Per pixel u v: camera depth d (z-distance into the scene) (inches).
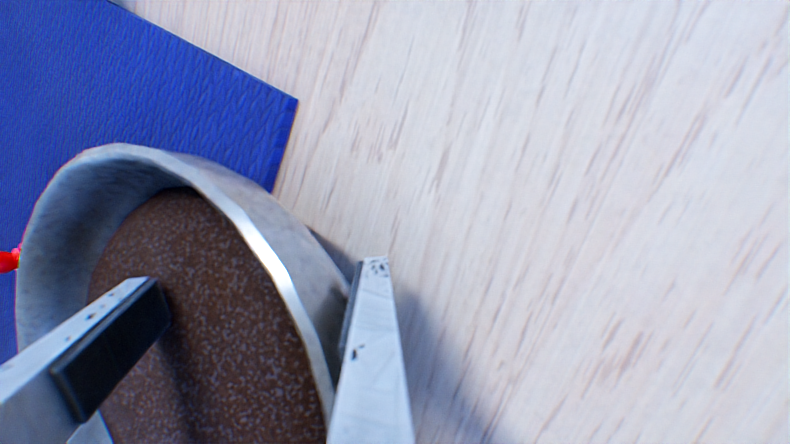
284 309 3.86
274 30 5.50
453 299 4.50
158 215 4.48
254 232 3.25
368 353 2.69
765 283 3.15
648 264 3.53
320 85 5.19
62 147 8.58
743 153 3.15
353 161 5.03
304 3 5.20
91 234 5.35
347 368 2.57
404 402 2.28
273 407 3.85
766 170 3.09
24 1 8.91
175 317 4.17
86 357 3.13
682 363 3.47
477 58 4.13
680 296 3.43
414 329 4.79
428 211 4.56
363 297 3.34
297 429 3.81
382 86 4.73
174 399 4.34
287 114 5.33
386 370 2.53
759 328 3.19
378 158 4.84
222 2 5.98
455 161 4.35
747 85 3.10
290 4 5.32
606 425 3.81
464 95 4.24
